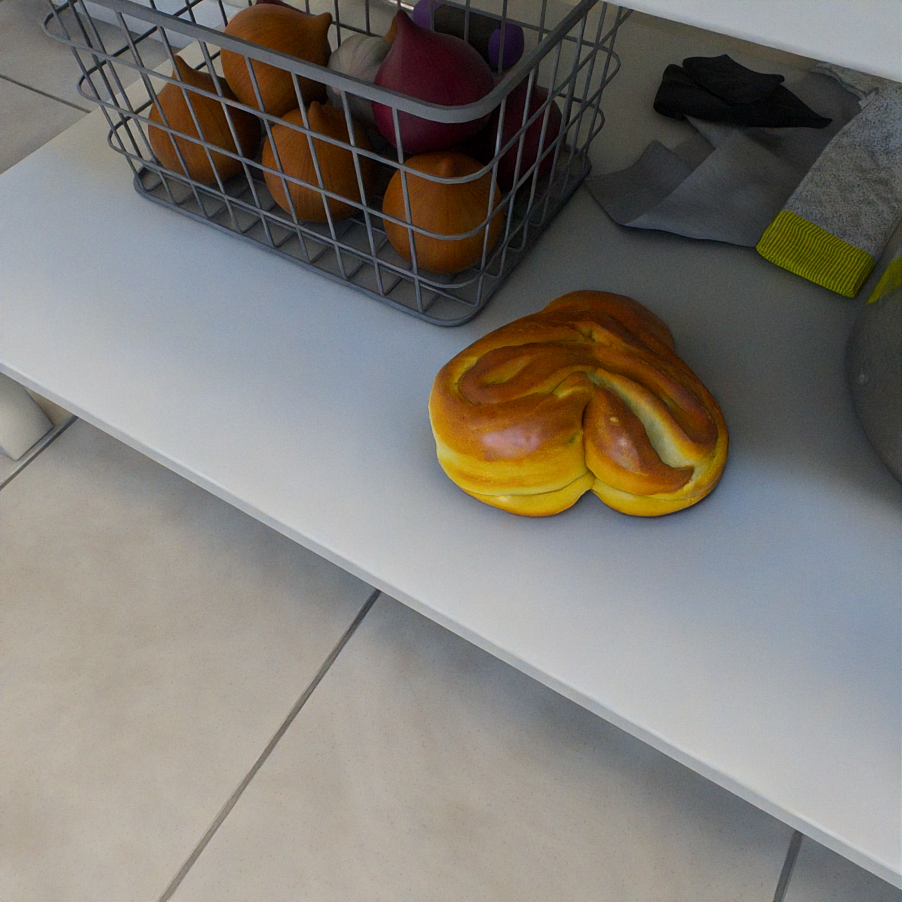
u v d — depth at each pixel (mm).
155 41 1057
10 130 945
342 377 437
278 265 489
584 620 355
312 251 496
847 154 524
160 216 517
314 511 388
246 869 494
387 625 584
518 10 663
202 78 487
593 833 503
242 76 473
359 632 581
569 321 397
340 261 460
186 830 507
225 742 538
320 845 501
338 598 597
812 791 313
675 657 344
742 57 618
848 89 566
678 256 489
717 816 508
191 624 586
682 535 378
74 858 498
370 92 336
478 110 327
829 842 311
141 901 484
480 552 375
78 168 547
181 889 488
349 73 473
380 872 492
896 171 522
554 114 485
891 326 377
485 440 360
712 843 499
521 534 380
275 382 436
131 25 1064
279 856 497
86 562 616
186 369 442
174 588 603
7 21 1092
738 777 316
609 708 333
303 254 494
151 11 374
